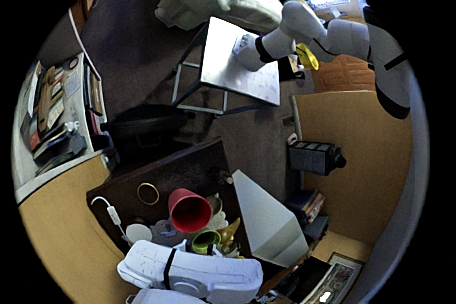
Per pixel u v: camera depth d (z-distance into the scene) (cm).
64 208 13.7
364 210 113.4
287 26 25.8
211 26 42.5
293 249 92.2
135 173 32.7
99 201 26.7
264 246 69.0
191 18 68.0
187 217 37.1
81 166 29.7
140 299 5.8
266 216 81.5
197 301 7.3
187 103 113.9
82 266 8.9
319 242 171.4
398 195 52.6
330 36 17.1
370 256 67.3
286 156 191.3
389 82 6.0
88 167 35.2
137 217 31.6
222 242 41.6
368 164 105.2
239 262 16.3
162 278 11.0
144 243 17.1
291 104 188.6
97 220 27.3
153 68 93.8
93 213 26.9
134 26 72.0
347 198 143.9
